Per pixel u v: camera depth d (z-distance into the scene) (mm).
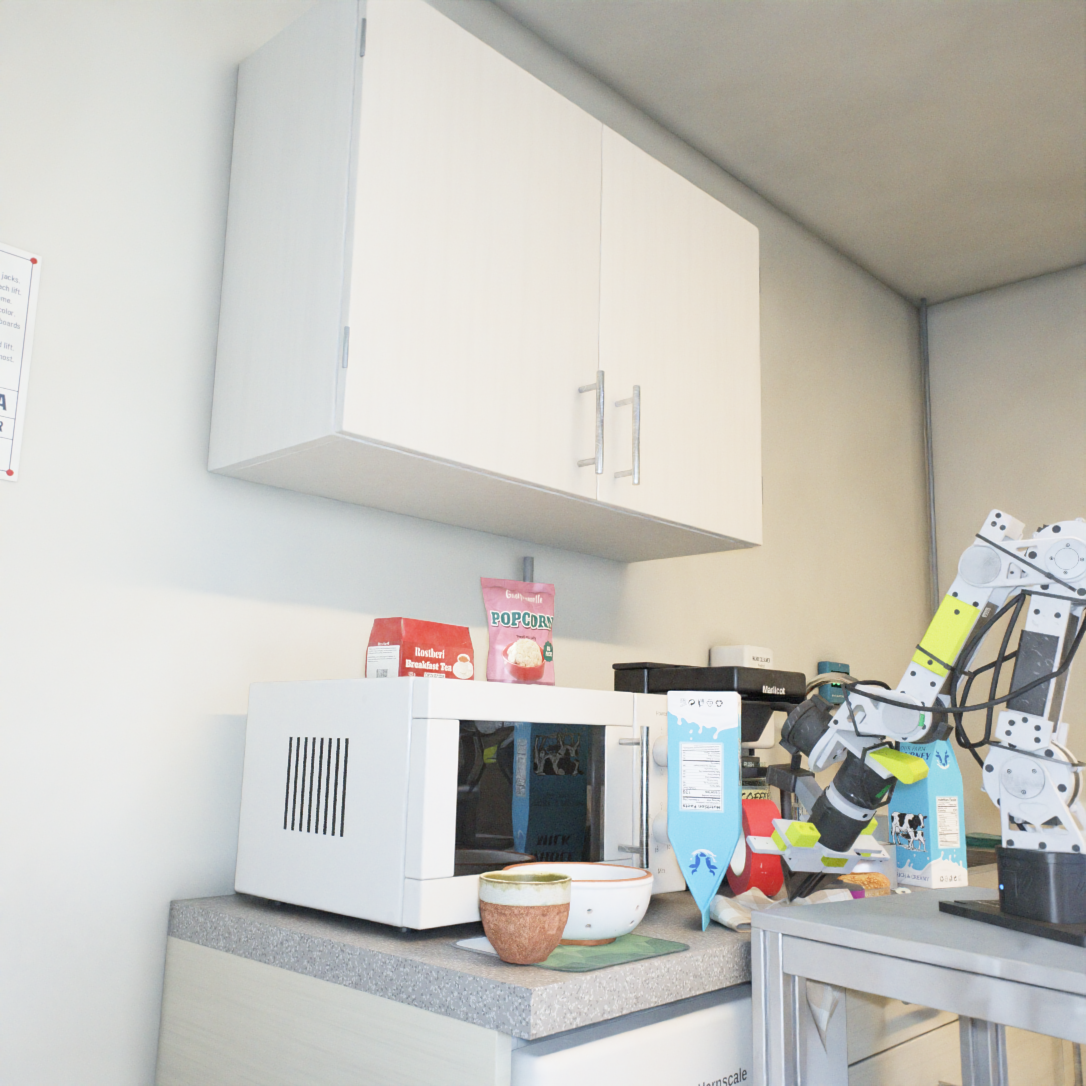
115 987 1248
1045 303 2961
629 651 2019
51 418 1263
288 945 1126
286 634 1467
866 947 998
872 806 1185
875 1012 1386
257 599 1440
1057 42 2004
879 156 2396
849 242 2805
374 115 1286
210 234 1447
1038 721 1074
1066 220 2668
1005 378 3007
